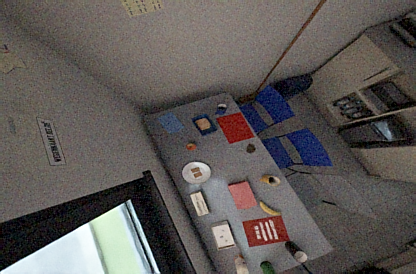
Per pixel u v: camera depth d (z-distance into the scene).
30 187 0.257
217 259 0.811
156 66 0.770
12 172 0.243
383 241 1.473
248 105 1.341
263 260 0.810
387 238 1.479
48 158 0.309
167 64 0.782
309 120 1.789
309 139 0.966
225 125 0.998
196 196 0.844
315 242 0.831
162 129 0.994
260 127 1.291
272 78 1.440
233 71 1.071
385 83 1.270
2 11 0.388
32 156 0.283
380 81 1.222
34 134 0.308
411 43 0.945
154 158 0.919
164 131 0.991
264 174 0.922
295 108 1.828
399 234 1.488
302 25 0.818
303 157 1.080
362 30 1.081
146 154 0.831
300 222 0.856
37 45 0.461
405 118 1.386
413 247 1.420
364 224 1.510
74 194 0.323
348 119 1.616
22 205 0.235
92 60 0.616
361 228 1.501
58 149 0.341
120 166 0.538
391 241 1.473
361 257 1.439
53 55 0.511
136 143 0.781
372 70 1.130
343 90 1.393
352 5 0.788
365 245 1.464
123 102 0.924
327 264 1.425
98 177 0.413
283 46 0.960
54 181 0.299
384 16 0.991
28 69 0.380
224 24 0.648
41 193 0.267
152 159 0.878
